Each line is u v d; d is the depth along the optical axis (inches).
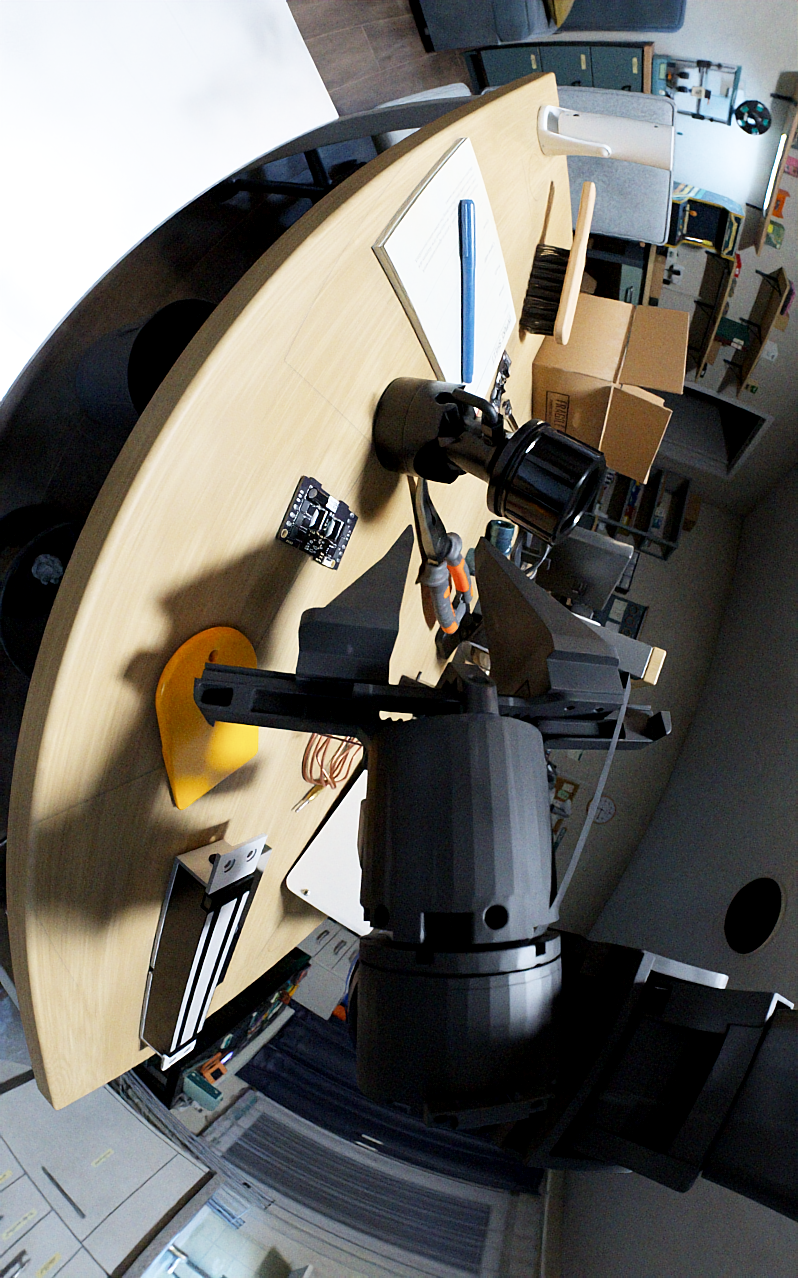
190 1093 35.01
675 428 134.44
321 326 6.22
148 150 2.28
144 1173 14.32
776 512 110.73
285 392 6.30
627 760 144.70
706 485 139.68
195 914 7.54
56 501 23.81
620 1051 2.73
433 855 3.56
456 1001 2.75
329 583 10.08
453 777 3.94
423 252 7.03
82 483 25.26
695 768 119.43
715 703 123.75
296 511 7.78
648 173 16.80
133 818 6.49
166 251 20.69
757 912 49.67
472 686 4.47
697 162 32.02
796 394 74.39
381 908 3.64
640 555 156.19
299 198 26.82
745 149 22.46
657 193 18.50
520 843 3.65
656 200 19.31
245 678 5.02
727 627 134.87
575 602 143.77
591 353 17.76
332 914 13.37
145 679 5.98
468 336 10.16
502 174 8.12
